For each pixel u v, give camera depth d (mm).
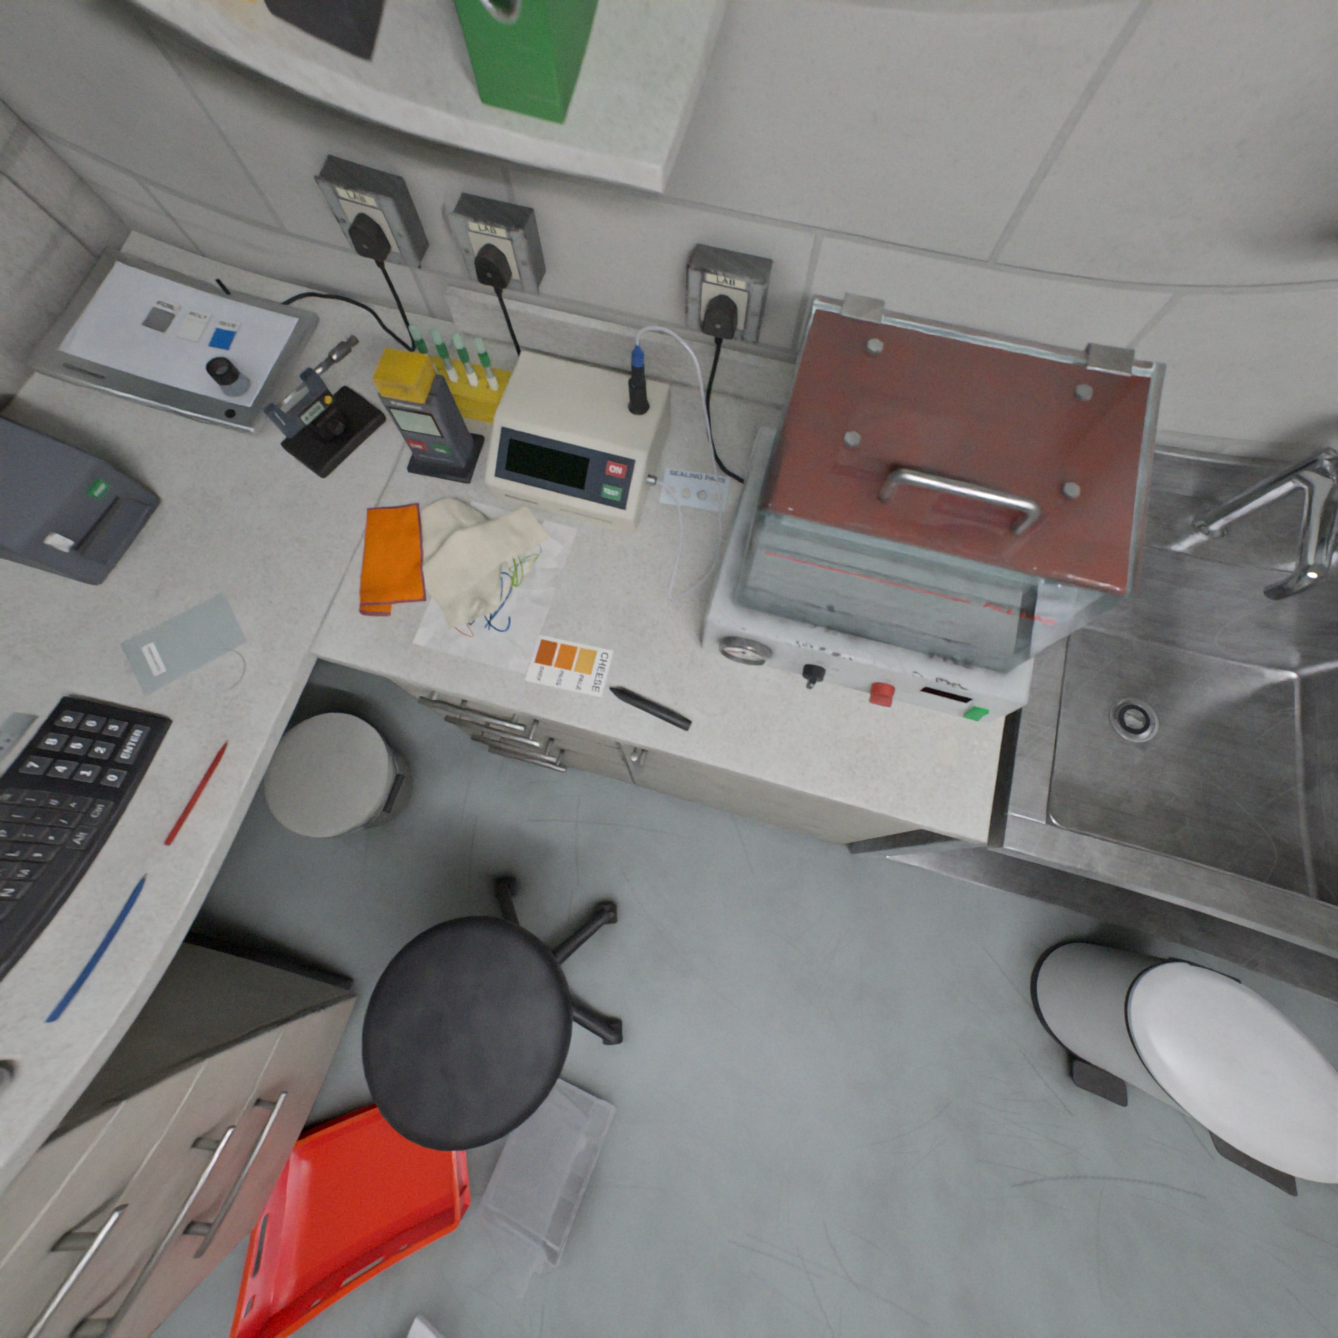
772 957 1693
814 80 699
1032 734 950
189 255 1211
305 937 1713
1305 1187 1590
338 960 1696
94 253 1184
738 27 683
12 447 934
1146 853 901
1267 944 1521
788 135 747
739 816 1796
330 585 1024
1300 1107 1282
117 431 1106
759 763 940
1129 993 1354
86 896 895
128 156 1090
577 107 507
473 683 977
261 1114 1318
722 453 1090
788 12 665
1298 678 1239
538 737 1392
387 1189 1557
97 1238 993
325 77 517
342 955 1700
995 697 842
